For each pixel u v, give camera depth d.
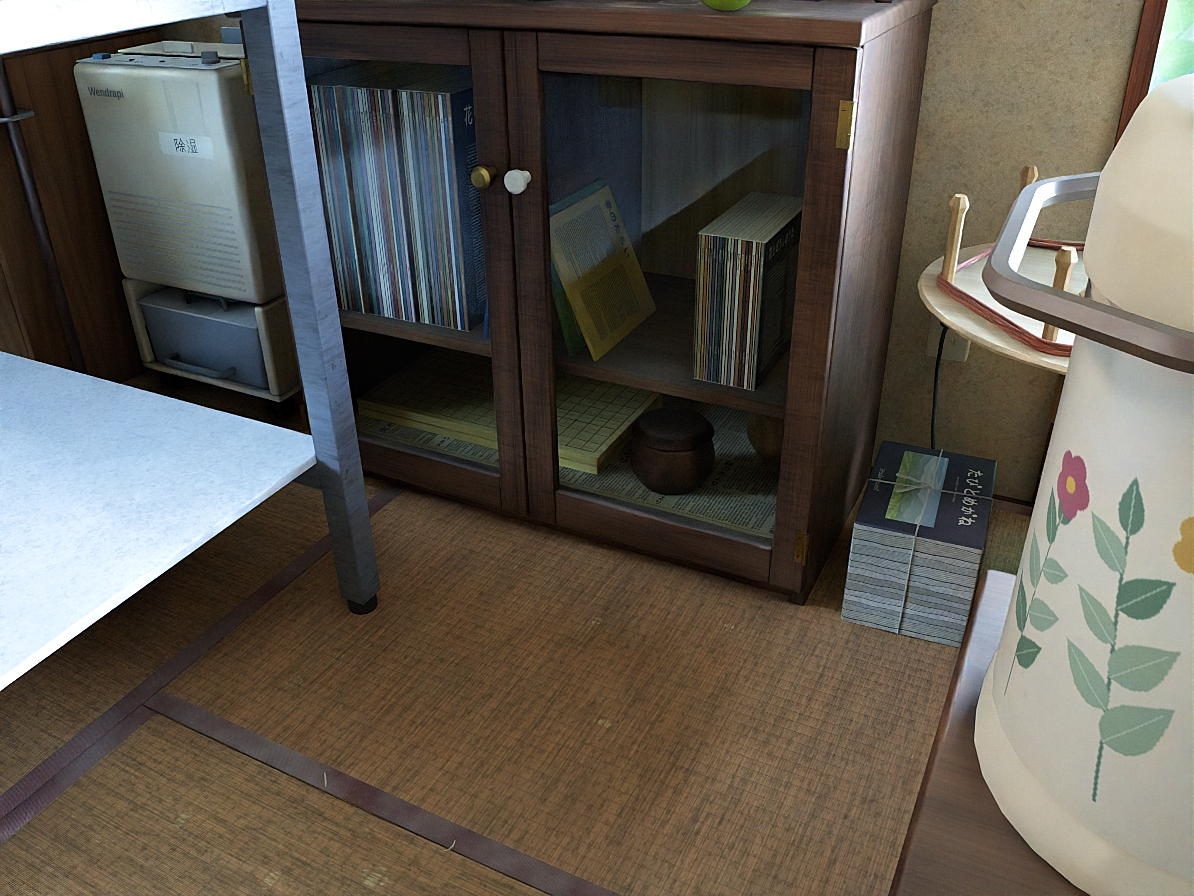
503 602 1.282
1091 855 0.376
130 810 0.997
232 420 1.238
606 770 1.038
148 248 1.651
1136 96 1.151
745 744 1.065
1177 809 0.345
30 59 1.556
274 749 1.068
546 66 1.065
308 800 1.008
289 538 1.415
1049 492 0.380
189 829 0.977
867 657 1.179
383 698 1.135
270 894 0.912
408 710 1.118
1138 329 0.271
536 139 1.110
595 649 1.202
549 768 1.042
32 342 1.675
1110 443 0.332
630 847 0.954
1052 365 0.878
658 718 1.101
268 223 1.558
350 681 1.160
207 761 1.055
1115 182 0.320
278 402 1.711
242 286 1.586
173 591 1.313
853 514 1.441
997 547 1.363
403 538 1.410
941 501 1.194
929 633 1.192
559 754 1.058
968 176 1.294
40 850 0.954
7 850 0.953
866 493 1.213
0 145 1.545
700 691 1.136
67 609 0.919
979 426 1.443
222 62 1.458
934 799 0.432
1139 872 0.364
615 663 1.180
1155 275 0.297
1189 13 1.112
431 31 1.109
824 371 1.078
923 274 1.075
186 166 1.522
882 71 1.013
